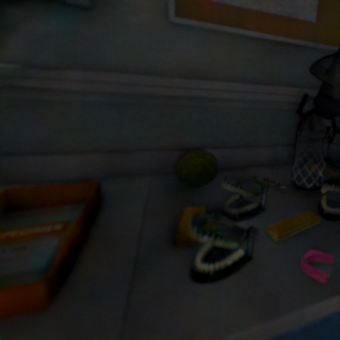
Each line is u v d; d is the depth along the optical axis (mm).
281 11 708
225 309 344
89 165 603
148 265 396
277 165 837
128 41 583
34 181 565
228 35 676
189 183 602
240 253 415
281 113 808
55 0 480
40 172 565
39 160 559
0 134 528
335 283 410
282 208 598
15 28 497
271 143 821
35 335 287
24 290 298
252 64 725
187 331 312
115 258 401
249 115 762
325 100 694
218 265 386
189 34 634
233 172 745
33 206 484
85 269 375
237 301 358
